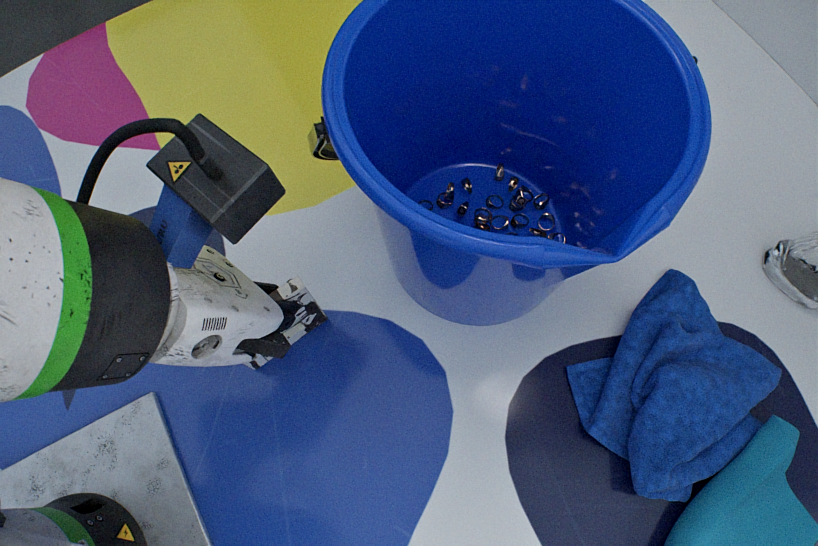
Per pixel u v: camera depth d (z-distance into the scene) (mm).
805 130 618
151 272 232
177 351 268
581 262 264
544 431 480
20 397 188
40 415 486
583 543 440
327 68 310
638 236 267
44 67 677
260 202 268
